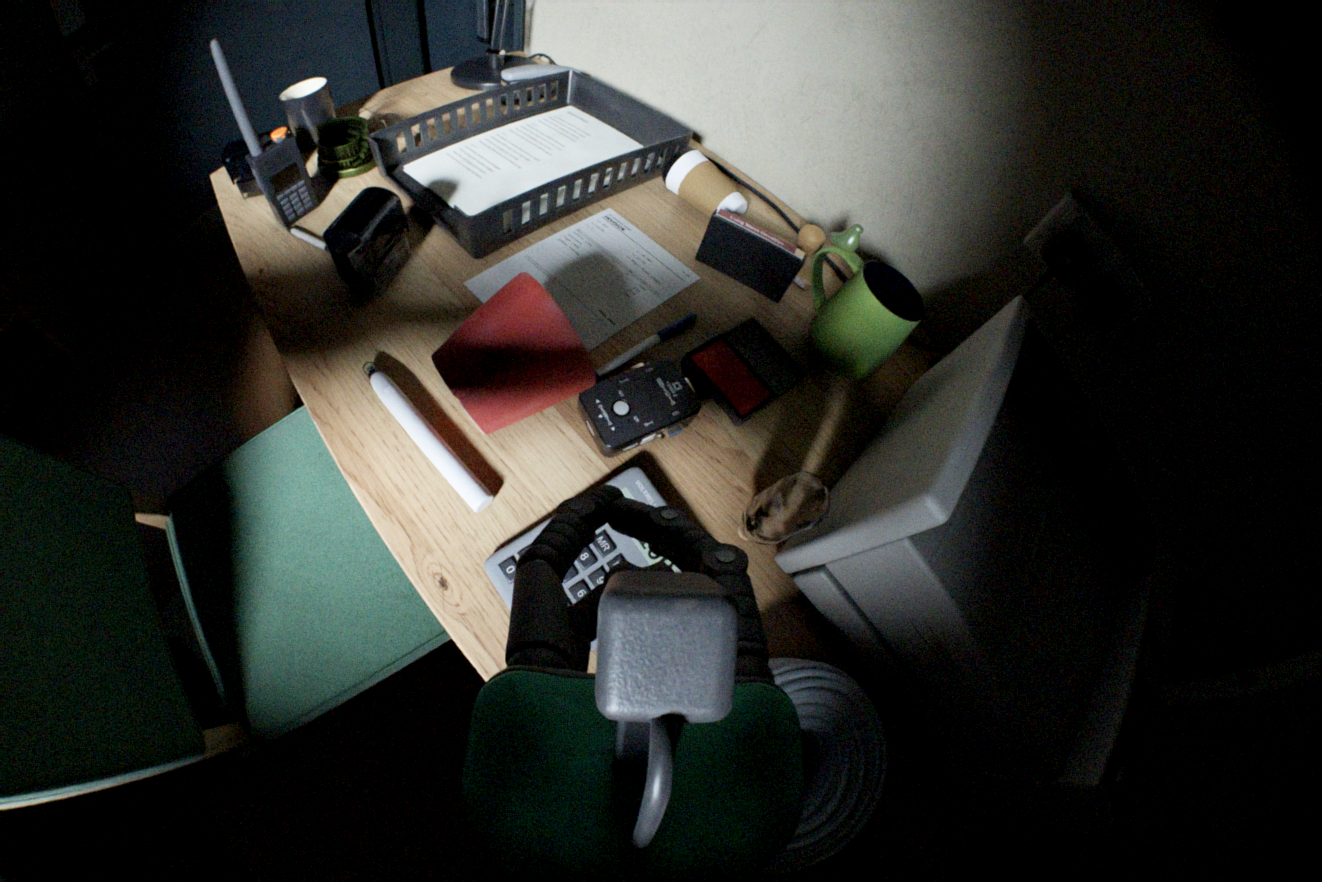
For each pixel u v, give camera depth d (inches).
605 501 7.81
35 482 10.46
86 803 11.56
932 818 11.04
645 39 20.20
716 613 2.00
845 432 16.32
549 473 14.38
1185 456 8.97
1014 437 10.25
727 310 17.75
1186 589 9.88
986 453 9.79
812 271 16.34
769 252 16.33
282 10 28.54
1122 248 8.55
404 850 30.42
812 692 10.58
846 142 16.80
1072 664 7.82
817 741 10.81
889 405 17.17
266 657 19.25
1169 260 6.68
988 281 15.33
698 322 17.31
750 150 21.43
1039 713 7.27
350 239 13.10
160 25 18.24
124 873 19.82
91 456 38.22
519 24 24.87
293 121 17.78
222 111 34.60
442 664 37.55
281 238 17.05
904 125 13.86
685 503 14.53
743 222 16.12
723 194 18.05
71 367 41.94
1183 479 9.33
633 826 2.81
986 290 15.68
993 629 8.01
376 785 32.50
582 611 7.25
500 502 13.86
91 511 13.90
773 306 18.23
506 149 20.18
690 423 15.60
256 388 44.75
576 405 15.34
